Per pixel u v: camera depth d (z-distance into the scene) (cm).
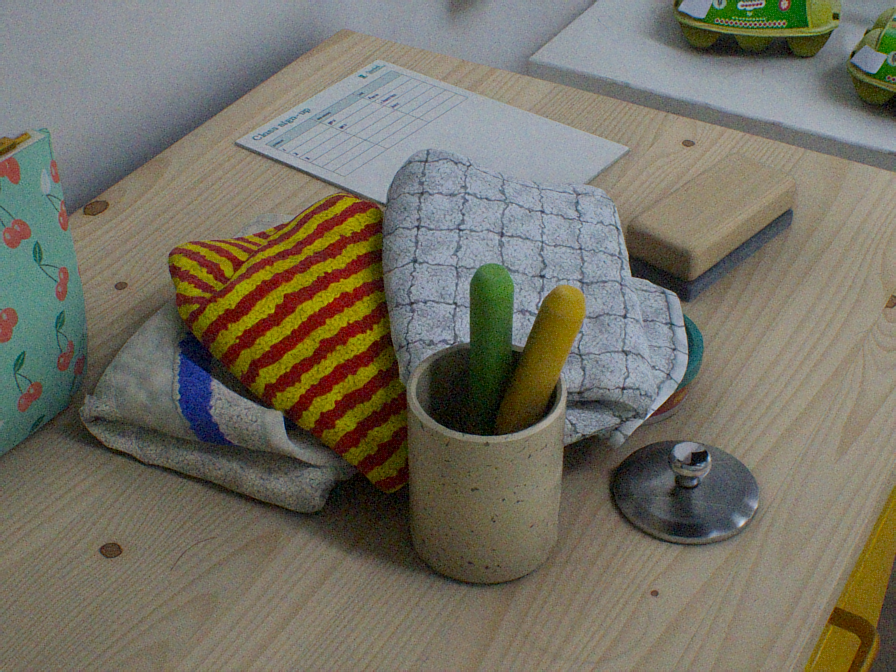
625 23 137.6
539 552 64.5
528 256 69.6
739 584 64.6
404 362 66.5
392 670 60.8
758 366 76.9
